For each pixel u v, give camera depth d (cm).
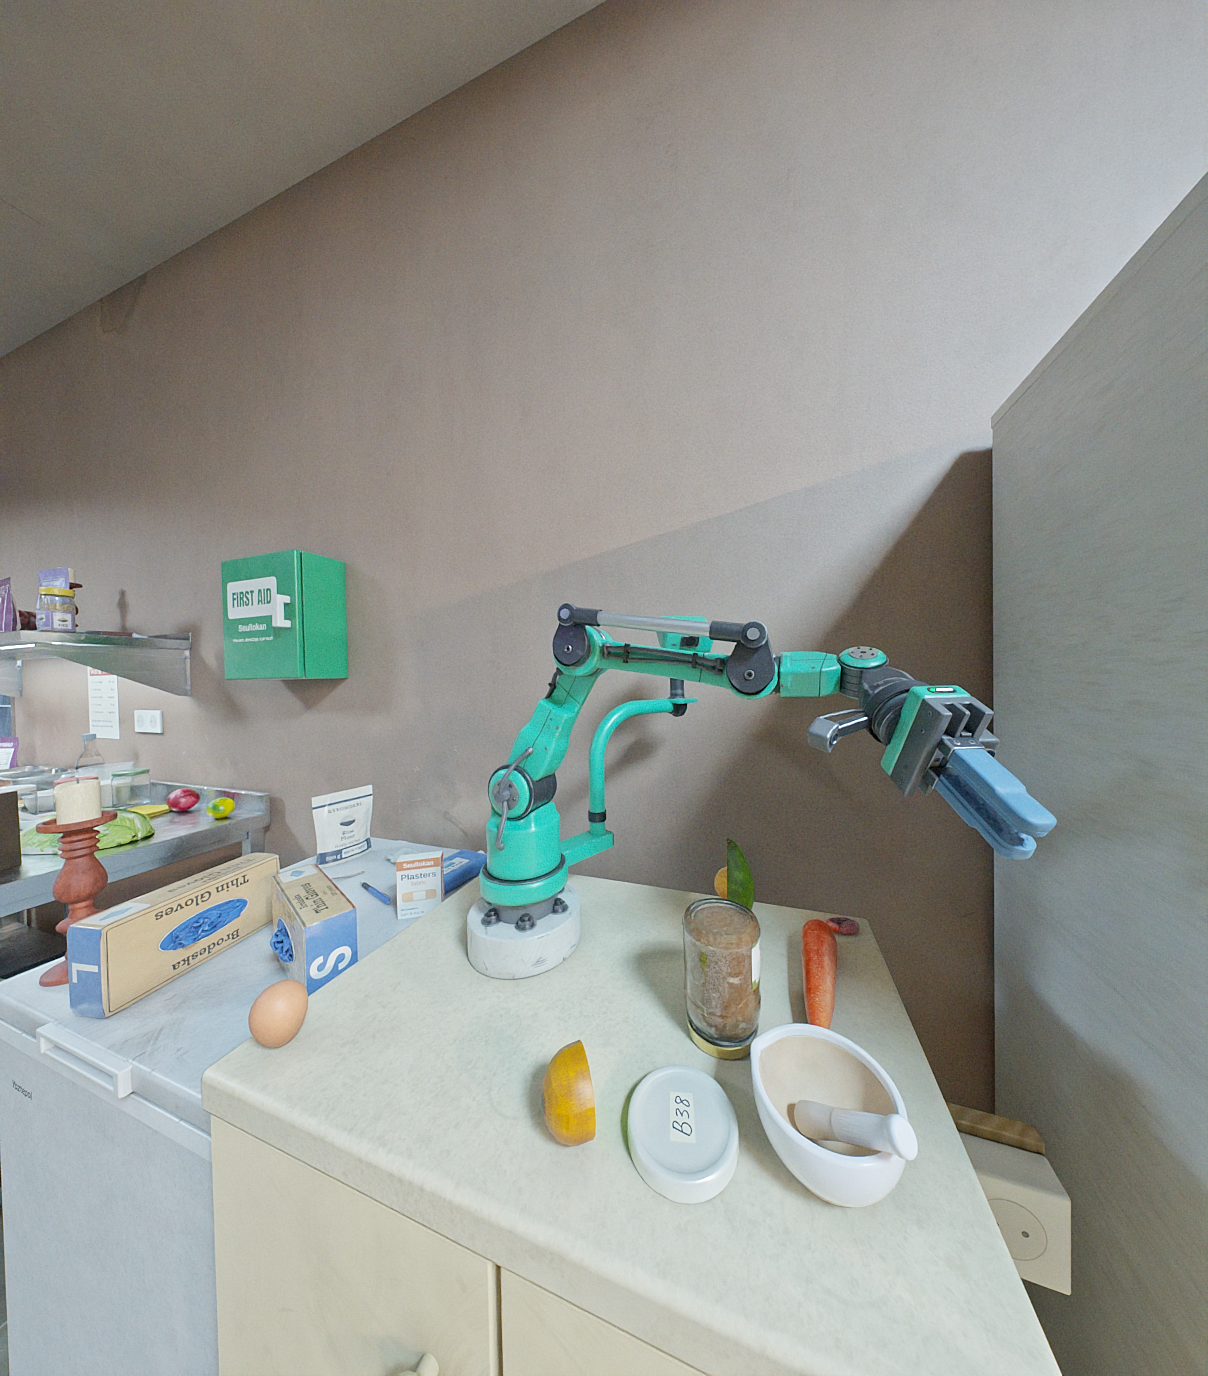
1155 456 39.2
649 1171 26.9
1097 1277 47.4
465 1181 27.4
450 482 107.0
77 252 141.4
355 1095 33.2
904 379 74.2
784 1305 21.7
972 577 71.5
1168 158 62.6
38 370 175.0
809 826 80.8
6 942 169.2
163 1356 44.5
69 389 167.2
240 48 96.7
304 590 108.8
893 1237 24.3
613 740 93.8
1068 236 66.5
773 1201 26.1
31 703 183.0
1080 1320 50.1
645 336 89.4
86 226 133.5
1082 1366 49.9
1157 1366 40.2
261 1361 34.2
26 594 182.5
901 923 76.1
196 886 60.3
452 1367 27.6
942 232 71.9
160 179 121.4
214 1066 35.9
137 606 154.6
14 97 104.1
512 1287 25.9
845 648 78.1
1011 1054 63.6
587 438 94.3
